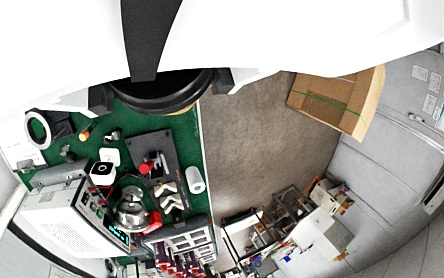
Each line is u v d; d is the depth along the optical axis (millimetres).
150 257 609
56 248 242
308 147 2232
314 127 2040
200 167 449
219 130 1367
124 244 304
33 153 187
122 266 601
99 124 269
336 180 3004
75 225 188
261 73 68
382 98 1627
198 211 556
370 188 2075
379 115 1759
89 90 51
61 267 194
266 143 1718
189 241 540
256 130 1554
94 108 54
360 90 804
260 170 1929
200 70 62
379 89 888
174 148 370
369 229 1964
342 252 2267
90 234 216
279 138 1779
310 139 2144
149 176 377
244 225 2276
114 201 376
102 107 57
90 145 277
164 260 403
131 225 291
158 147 350
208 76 71
